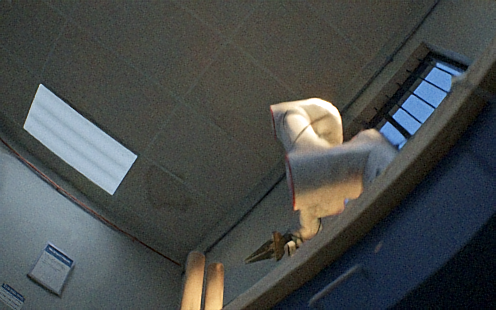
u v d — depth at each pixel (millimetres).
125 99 2501
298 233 1226
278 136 987
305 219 1222
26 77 2384
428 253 346
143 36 2283
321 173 600
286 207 2174
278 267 555
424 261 344
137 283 2540
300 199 612
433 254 338
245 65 2394
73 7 2142
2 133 2541
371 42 2292
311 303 436
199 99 2509
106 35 2267
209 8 2204
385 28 2237
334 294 447
